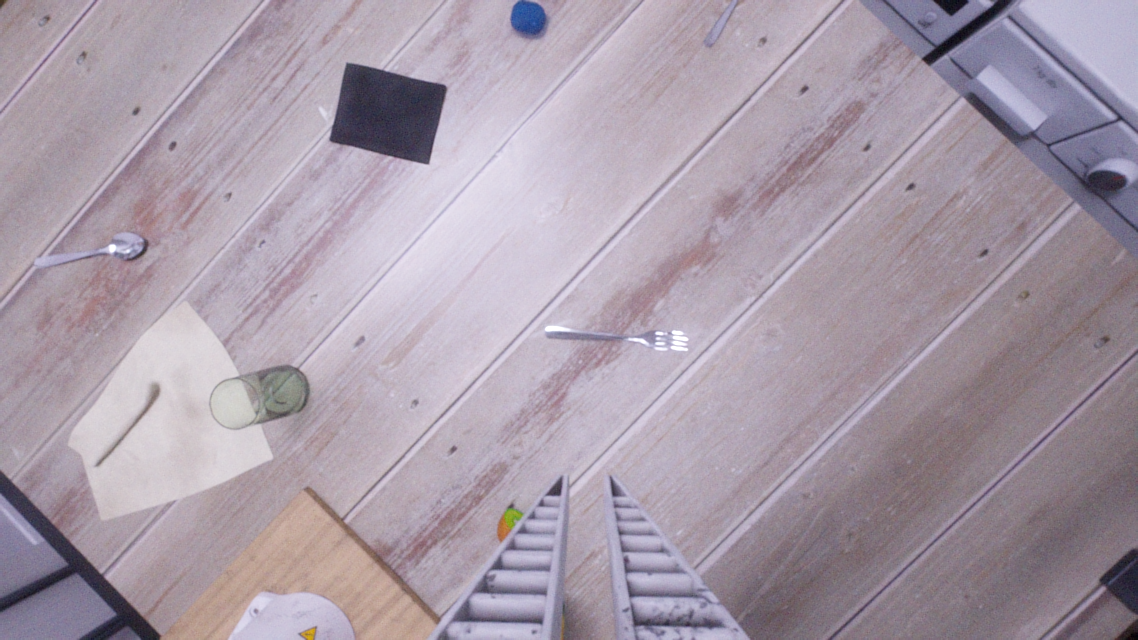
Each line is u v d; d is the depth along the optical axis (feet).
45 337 2.091
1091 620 1.863
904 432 1.890
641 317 1.941
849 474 1.906
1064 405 1.854
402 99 1.974
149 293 2.060
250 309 2.035
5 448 2.112
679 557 0.323
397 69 1.979
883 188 1.877
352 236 2.003
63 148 2.069
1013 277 1.855
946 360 1.876
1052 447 1.859
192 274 2.047
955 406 1.877
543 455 1.975
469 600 0.276
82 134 2.063
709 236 1.919
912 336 1.881
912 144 1.867
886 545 1.903
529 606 0.275
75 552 2.113
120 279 2.066
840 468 1.907
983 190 1.856
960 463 1.880
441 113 1.972
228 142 2.026
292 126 2.009
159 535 2.078
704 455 1.937
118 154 2.055
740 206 1.910
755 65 1.896
